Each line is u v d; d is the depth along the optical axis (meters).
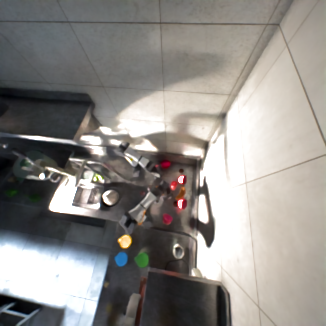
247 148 0.377
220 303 0.399
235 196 0.412
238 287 0.338
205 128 0.710
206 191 0.760
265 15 0.296
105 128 0.861
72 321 1.434
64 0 0.321
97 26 0.359
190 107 0.585
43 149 1.333
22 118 0.605
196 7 0.300
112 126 0.826
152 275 0.433
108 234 1.759
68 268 1.628
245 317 0.298
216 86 0.474
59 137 0.552
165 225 1.005
